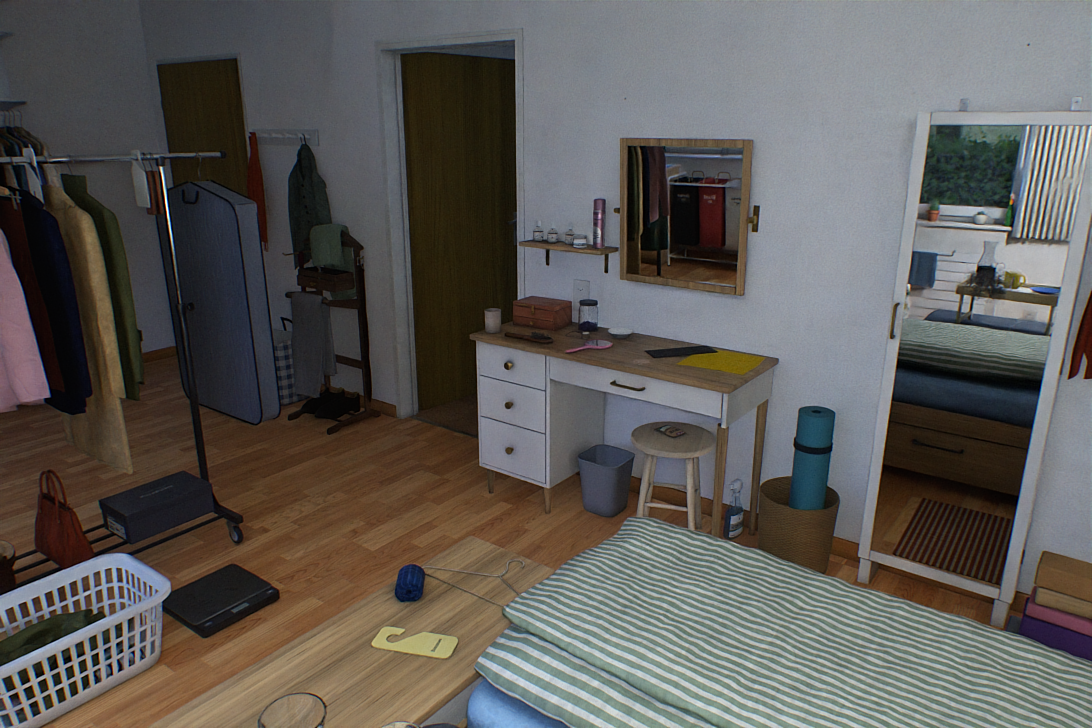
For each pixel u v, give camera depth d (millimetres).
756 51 2828
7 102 4509
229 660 2487
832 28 2659
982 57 2423
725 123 2960
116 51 5060
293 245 4600
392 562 3043
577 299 3558
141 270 5441
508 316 5016
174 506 3024
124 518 2886
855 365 2885
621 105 3202
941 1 2453
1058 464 2565
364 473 3817
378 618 1934
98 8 4932
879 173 2679
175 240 3112
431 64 4174
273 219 4799
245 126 4735
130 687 2367
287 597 2818
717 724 1355
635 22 3080
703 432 3130
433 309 4527
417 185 4263
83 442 2875
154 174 2816
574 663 1545
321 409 4351
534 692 1513
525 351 3232
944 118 2390
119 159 2721
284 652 1809
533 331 3418
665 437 3079
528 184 3579
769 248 2974
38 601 2792
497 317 3367
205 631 2581
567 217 3494
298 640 1851
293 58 4336
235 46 4618
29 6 4637
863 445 2938
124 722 2229
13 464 3911
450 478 3764
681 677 1443
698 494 3228
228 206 2832
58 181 4425
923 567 2758
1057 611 2457
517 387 3307
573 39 3262
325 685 1703
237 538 3155
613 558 1841
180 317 3003
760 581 1738
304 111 4387
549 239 3457
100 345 2603
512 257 4936
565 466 3414
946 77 2494
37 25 4686
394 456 4012
